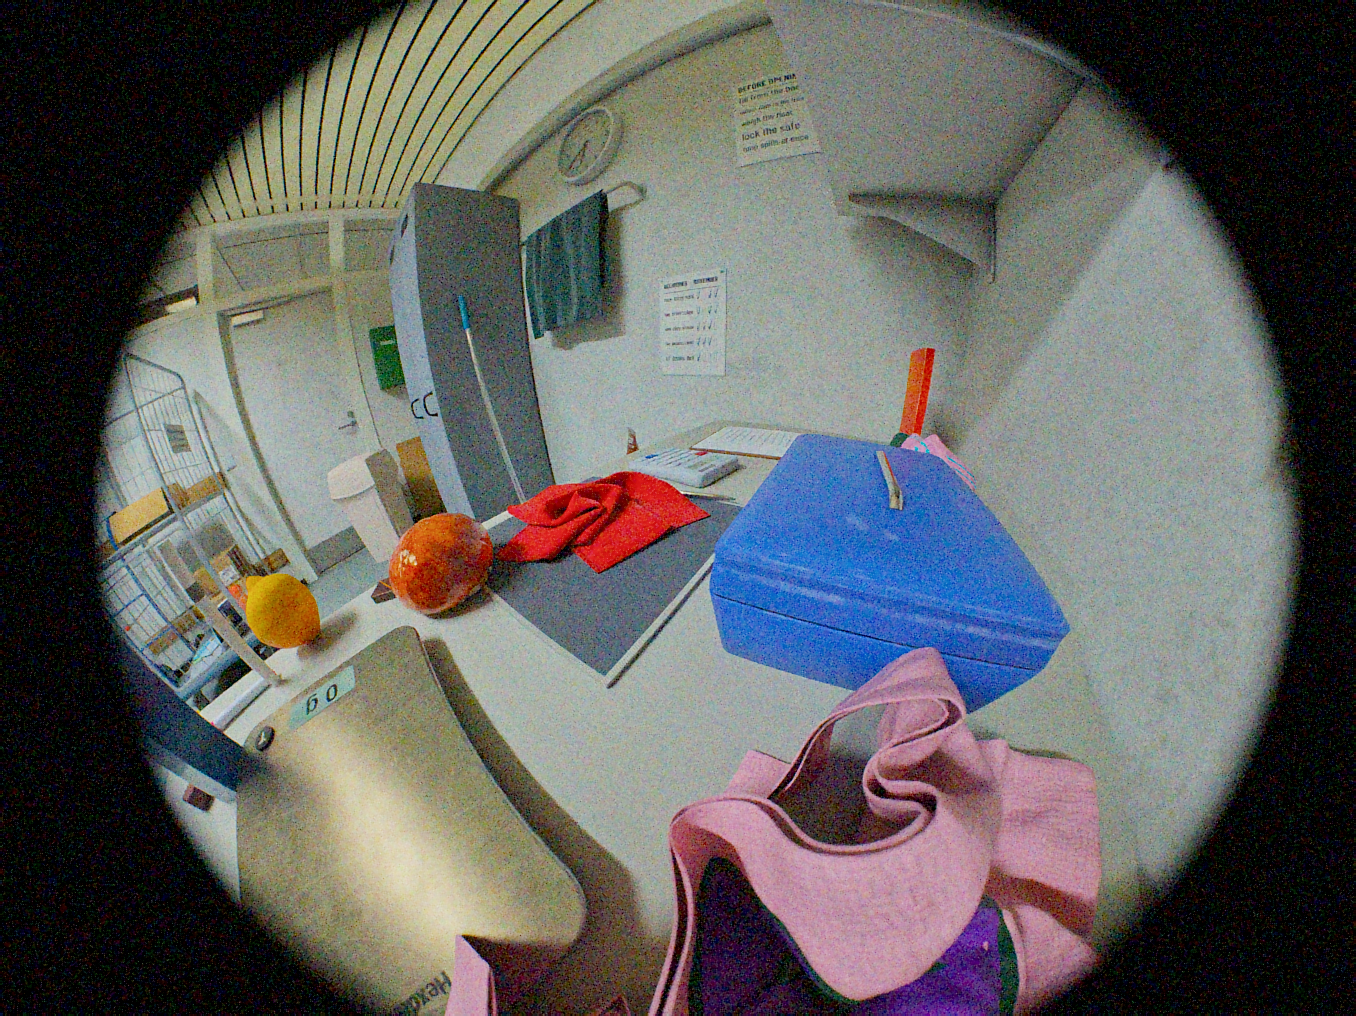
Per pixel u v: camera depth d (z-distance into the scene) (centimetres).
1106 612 9.2
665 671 15.1
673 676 14.8
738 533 12.7
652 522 27.4
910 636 9.4
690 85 30.0
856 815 7.7
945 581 8.9
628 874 6.3
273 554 83.8
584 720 12.3
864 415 62.3
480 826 6.0
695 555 24.1
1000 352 28.8
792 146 34.9
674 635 17.4
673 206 55.1
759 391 72.9
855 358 57.1
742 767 10.2
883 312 48.8
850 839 6.9
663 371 83.4
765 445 53.4
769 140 35.7
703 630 17.7
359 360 116.2
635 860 6.8
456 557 17.6
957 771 5.1
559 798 8.7
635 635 17.0
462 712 11.6
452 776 7.4
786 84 23.9
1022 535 22.8
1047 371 18.2
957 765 5.3
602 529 27.1
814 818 8.0
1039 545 19.3
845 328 54.9
